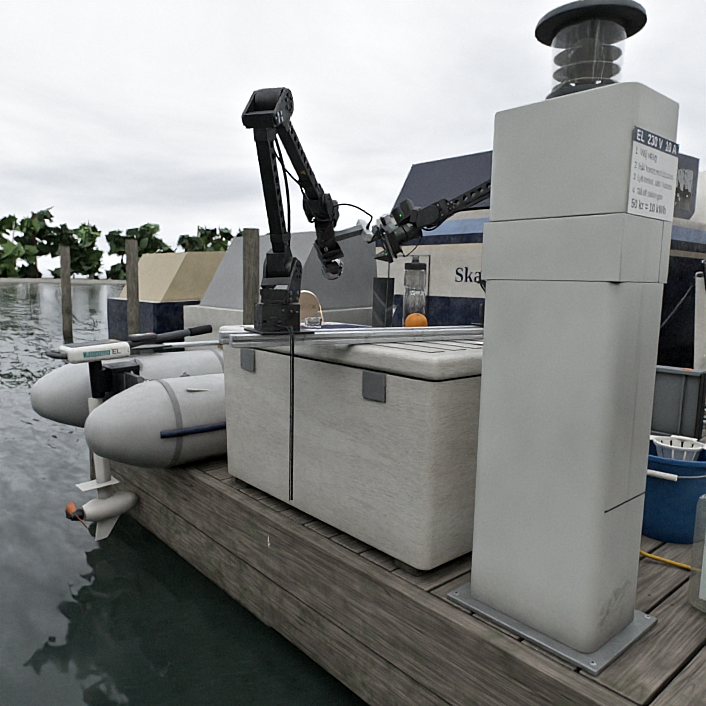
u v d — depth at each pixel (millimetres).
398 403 1441
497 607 1308
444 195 5645
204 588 2267
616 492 1149
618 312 1077
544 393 1184
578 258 1111
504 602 1292
